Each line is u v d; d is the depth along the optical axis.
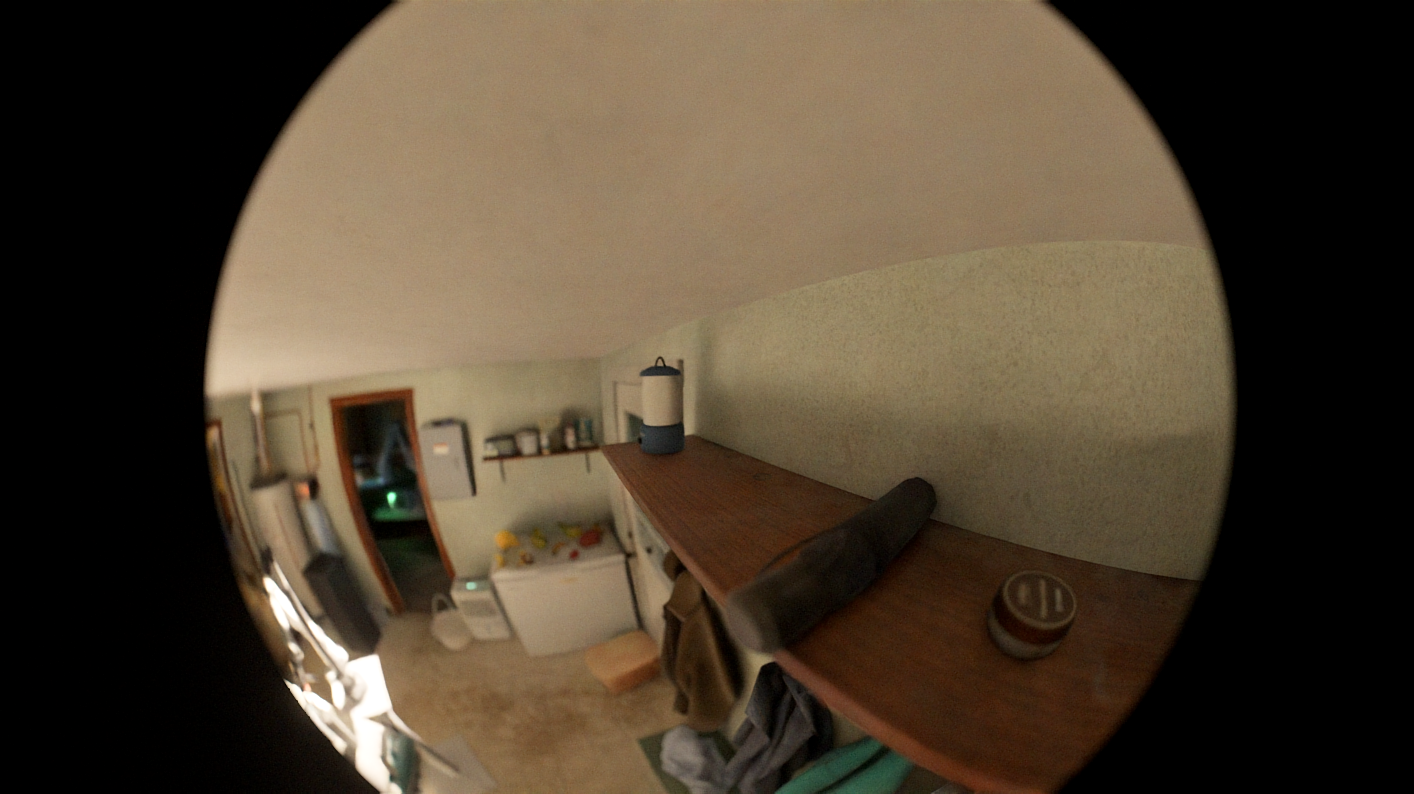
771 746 0.294
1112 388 0.093
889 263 0.281
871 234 0.218
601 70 0.060
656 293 0.440
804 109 0.089
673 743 0.670
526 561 1.457
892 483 0.309
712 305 0.545
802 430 0.437
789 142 0.116
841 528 0.189
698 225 0.222
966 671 0.079
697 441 0.676
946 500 0.248
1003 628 0.085
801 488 0.387
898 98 0.068
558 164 0.117
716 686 0.644
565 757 0.657
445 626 1.283
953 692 0.070
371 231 0.089
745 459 0.531
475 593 1.358
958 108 0.058
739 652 0.640
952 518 0.240
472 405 1.649
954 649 0.098
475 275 0.246
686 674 0.637
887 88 0.064
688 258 0.299
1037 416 0.165
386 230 0.099
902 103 0.070
